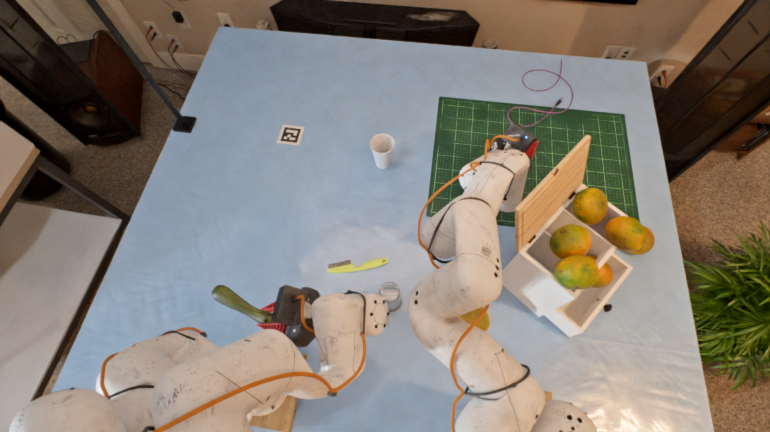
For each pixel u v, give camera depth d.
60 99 1.985
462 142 1.225
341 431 0.898
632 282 1.026
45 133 2.428
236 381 0.427
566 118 1.254
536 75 1.337
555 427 0.607
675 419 0.890
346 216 1.130
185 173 1.207
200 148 1.245
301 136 1.254
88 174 2.290
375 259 1.064
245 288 1.047
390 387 0.934
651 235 1.009
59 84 1.907
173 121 2.441
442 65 1.368
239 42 1.444
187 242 1.108
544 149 1.206
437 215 0.685
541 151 1.203
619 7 1.815
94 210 2.187
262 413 0.892
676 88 1.472
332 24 1.799
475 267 0.574
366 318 0.666
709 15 1.785
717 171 2.187
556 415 0.619
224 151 1.238
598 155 1.192
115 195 2.225
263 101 1.321
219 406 0.401
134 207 2.188
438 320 0.638
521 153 0.838
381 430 0.896
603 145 1.206
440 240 0.675
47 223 1.902
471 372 0.590
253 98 1.327
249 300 1.033
